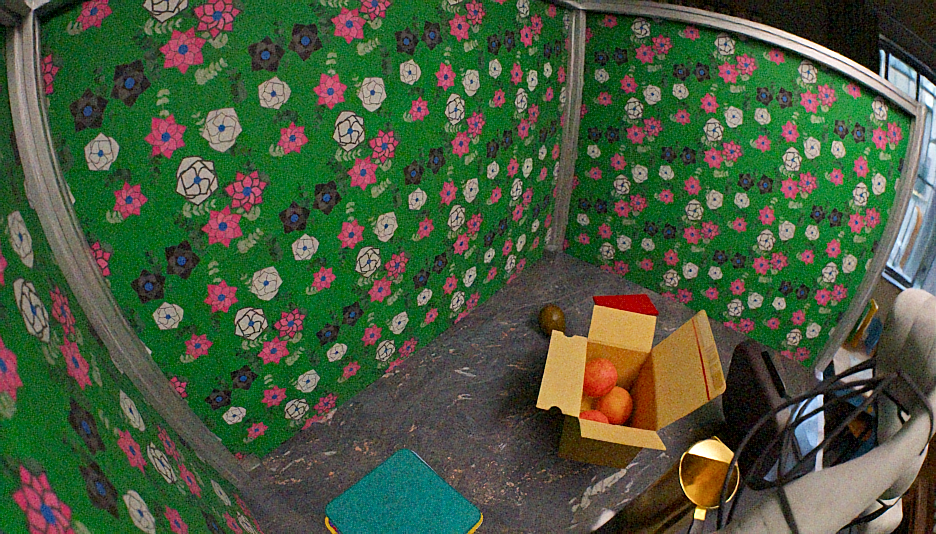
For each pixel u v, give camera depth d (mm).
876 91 264
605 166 992
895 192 310
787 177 584
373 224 613
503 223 942
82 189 238
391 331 763
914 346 67
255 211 438
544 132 926
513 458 613
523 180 936
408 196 649
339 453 622
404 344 817
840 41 497
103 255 283
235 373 495
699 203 814
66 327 193
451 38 562
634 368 665
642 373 646
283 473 569
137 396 315
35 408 95
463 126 682
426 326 856
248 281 467
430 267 780
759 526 121
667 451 575
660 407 498
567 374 594
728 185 728
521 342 885
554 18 757
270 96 387
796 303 658
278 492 532
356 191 558
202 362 442
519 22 671
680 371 504
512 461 608
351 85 469
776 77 499
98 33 177
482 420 694
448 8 525
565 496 533
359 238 601
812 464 379
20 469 51
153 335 366
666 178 862
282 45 365
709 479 360
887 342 99
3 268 100
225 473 485
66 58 158
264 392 554
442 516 511
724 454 325
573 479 561
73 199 231
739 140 655
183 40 267
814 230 562
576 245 1197
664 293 1008
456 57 591
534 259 1187
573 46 848
